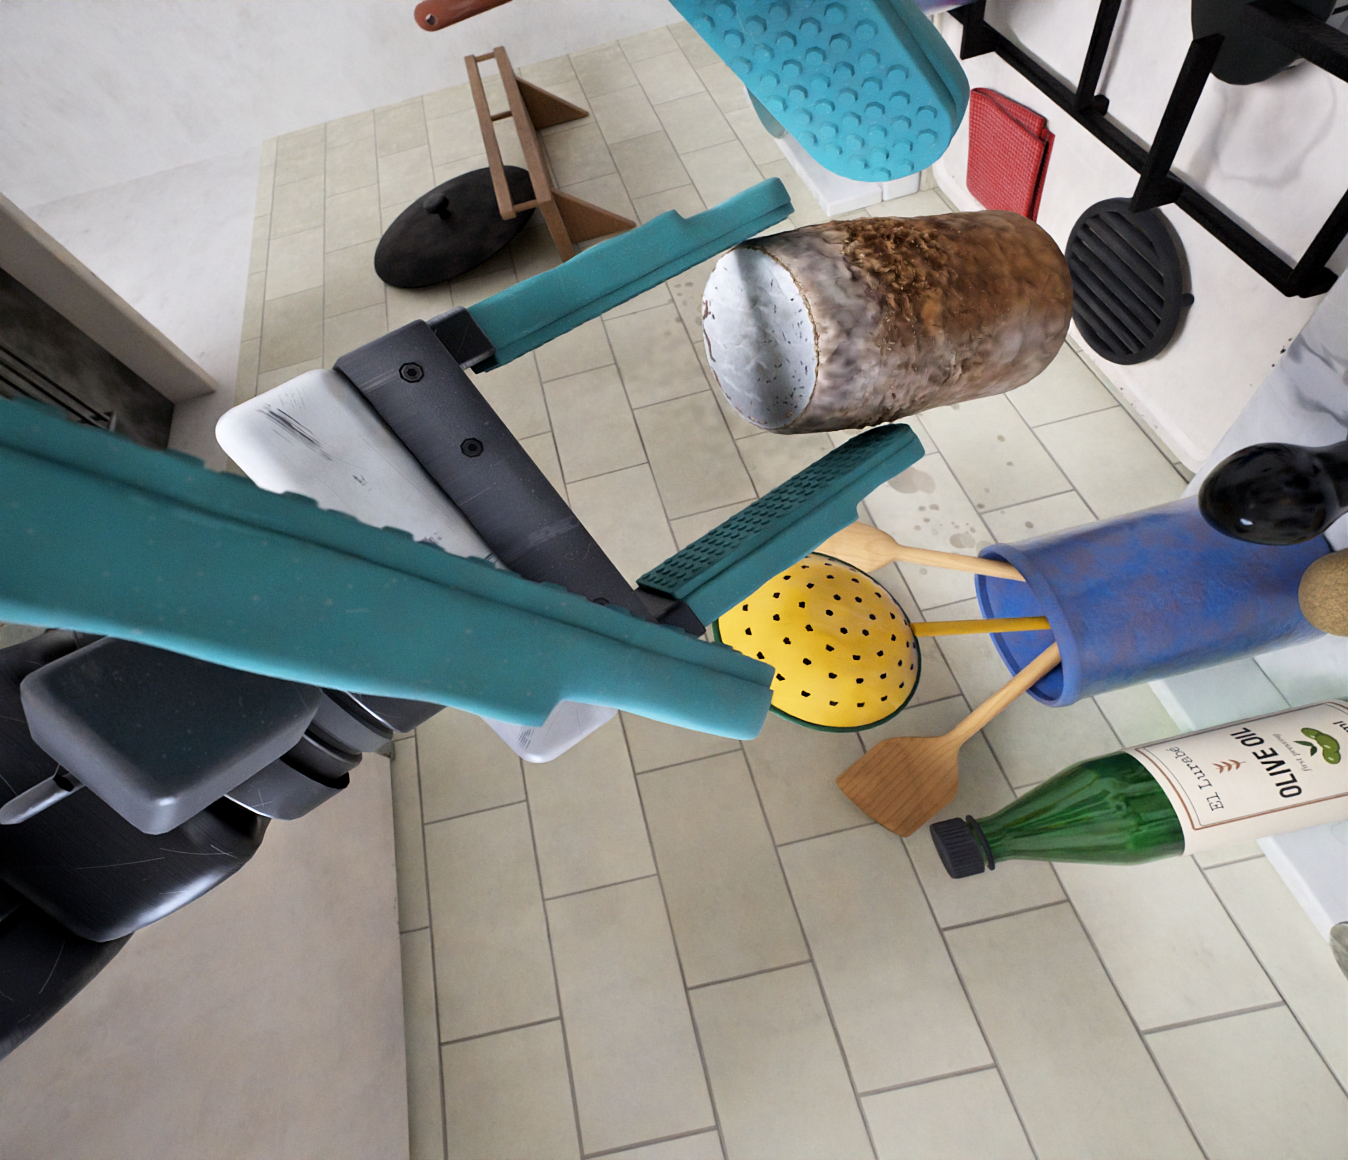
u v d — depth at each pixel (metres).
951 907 0.454
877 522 0.610
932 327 0.213
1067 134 0.558
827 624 0.323
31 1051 0.260
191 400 0.860
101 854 0.140
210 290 0.979
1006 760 0.495
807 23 0.106
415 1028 0.469
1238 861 0.441
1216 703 0.474
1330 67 0.311
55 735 0.091
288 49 1.085
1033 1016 0.418
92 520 0.050
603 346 0.781
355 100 1.159
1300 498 0.300
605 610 0.080
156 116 1.126
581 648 0.077
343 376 0.155
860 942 0.453
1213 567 0.394
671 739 0.542
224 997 0.342
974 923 0.448
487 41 1.125
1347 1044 0.391
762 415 0.241
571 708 0.184
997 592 0.497
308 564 0.059
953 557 0.459
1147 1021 0.409
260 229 1.033
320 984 0.404
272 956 0.378
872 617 0.333
